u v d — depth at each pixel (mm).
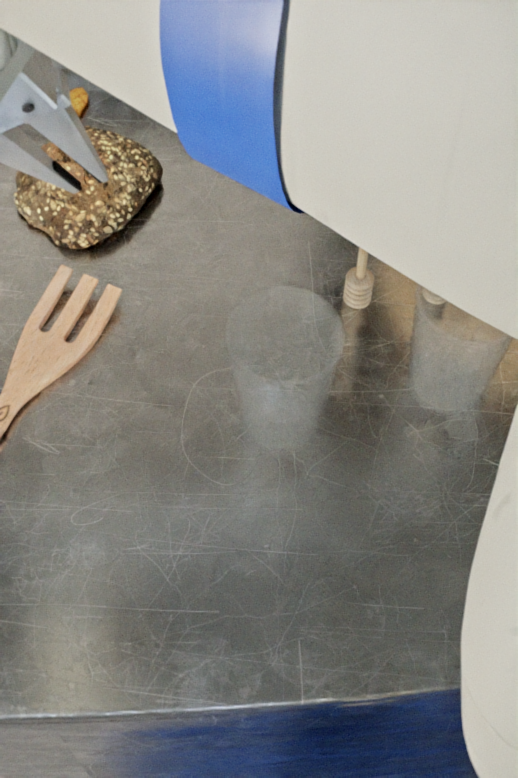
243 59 142
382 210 149
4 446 687
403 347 735
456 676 605
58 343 724
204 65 147
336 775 1000
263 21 135
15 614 622
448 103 128
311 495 671
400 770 1014
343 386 717
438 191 139
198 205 805
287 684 602
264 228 793
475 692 281
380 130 137
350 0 127
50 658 608
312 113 143
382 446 692
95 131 800
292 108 145
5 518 658
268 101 144
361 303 747
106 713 590
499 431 699
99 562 643
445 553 650
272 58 138
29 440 690
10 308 749
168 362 725
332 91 138
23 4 167
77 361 722
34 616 622
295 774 974
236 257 777
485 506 668
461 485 676
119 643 614
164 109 166
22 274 767
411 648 615
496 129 126
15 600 627
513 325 152
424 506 668
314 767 951
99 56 165
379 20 126
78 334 737
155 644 615
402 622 624
